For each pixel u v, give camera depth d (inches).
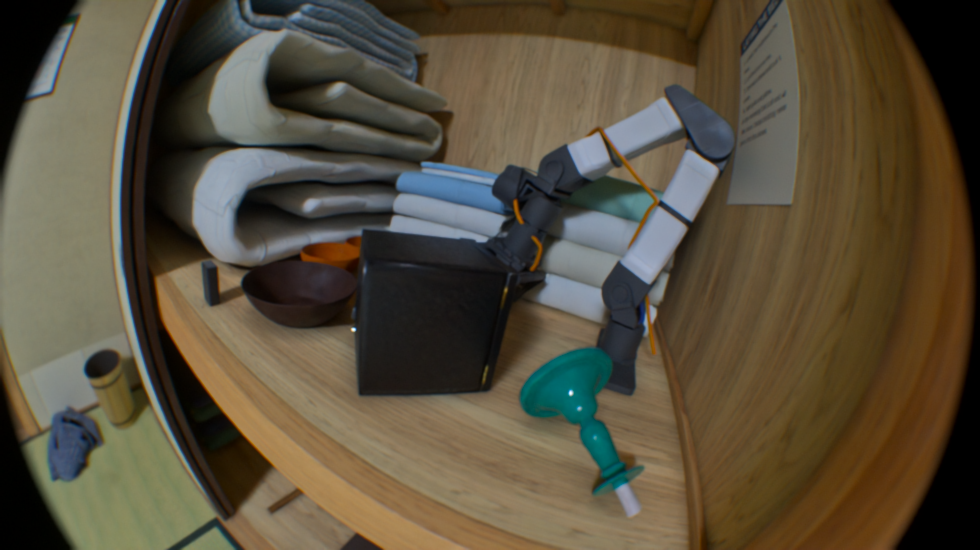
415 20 36.86
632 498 7.85
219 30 13.98
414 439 10.52
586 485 9.50
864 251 3.56
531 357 18.05
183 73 20.60
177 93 19.44
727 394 9.90
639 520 7.83
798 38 5.16
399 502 7.73
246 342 12.74
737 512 5.48
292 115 18.30
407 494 8.09
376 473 8.57
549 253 24.54
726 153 12.32
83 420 14.14
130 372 29.26
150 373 14.49
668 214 15.60
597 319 24.46
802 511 2.55
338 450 8.98
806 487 2.89
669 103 14.02
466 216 27.03
